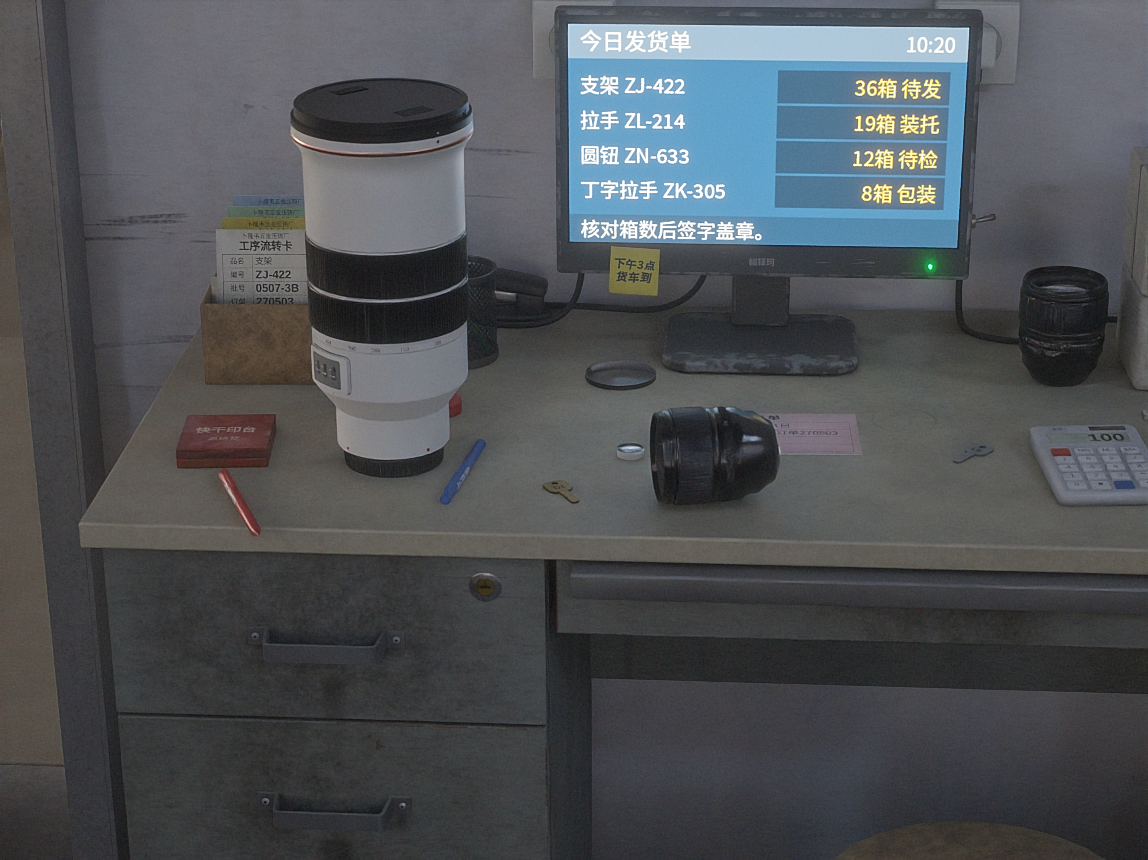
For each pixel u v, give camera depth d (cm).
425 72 265.0
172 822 232.7
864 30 243.4
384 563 220.7
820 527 218.1
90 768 291.1
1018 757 291.4
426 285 219.9
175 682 226.9
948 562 215.4
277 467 231.2
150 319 278.2
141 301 277.5
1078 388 248.2
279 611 223.3
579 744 269.7
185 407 245.2
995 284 269.4
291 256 250.0
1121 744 289.7
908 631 219.5
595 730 294.1
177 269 275.7
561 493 224.8
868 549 215.4
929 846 223.9
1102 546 214.1
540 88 264.8
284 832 232.2
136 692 227.6
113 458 285.1
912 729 291.0
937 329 264.2
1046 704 288.5
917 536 216.3
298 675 225.7
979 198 265.9
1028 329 246.5
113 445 284.5
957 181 248.6
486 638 222.8
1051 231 266.7
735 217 251.7
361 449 227.7
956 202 249.4
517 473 229.5
